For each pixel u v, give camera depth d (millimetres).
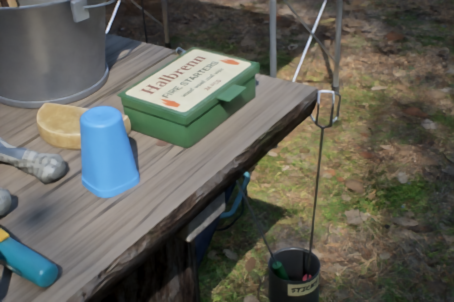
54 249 830
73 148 998
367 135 2428
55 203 903
